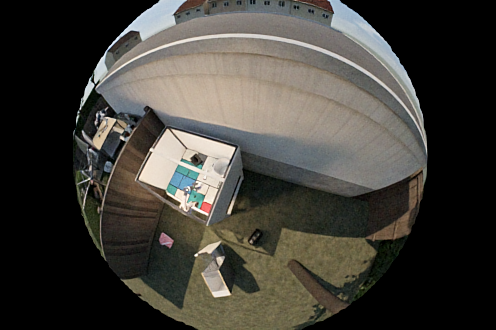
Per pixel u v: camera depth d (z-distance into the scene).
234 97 1.045
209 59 0.685
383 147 0.827
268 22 1.099
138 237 1.629
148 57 0.644
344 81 0.532
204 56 0.667
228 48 0.568
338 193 2.470
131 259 1.244
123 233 1.238
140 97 1.380
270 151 1.746
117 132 3.282
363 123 0.760
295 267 1.676
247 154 2.091
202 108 1.315
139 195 1.719
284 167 2.095
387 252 1.175
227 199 1.630
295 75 0.642
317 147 1.298
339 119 0.853
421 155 0.382
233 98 1.059
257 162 2.275
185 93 1.144
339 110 0.782
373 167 1.164
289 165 1.960
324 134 1.079
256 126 1.337
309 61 0.508
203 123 1.610
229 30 0.753
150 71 0.831
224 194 1.391
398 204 1.263
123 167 1.320
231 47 0.559
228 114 1.291
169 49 0.591
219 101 1.143
